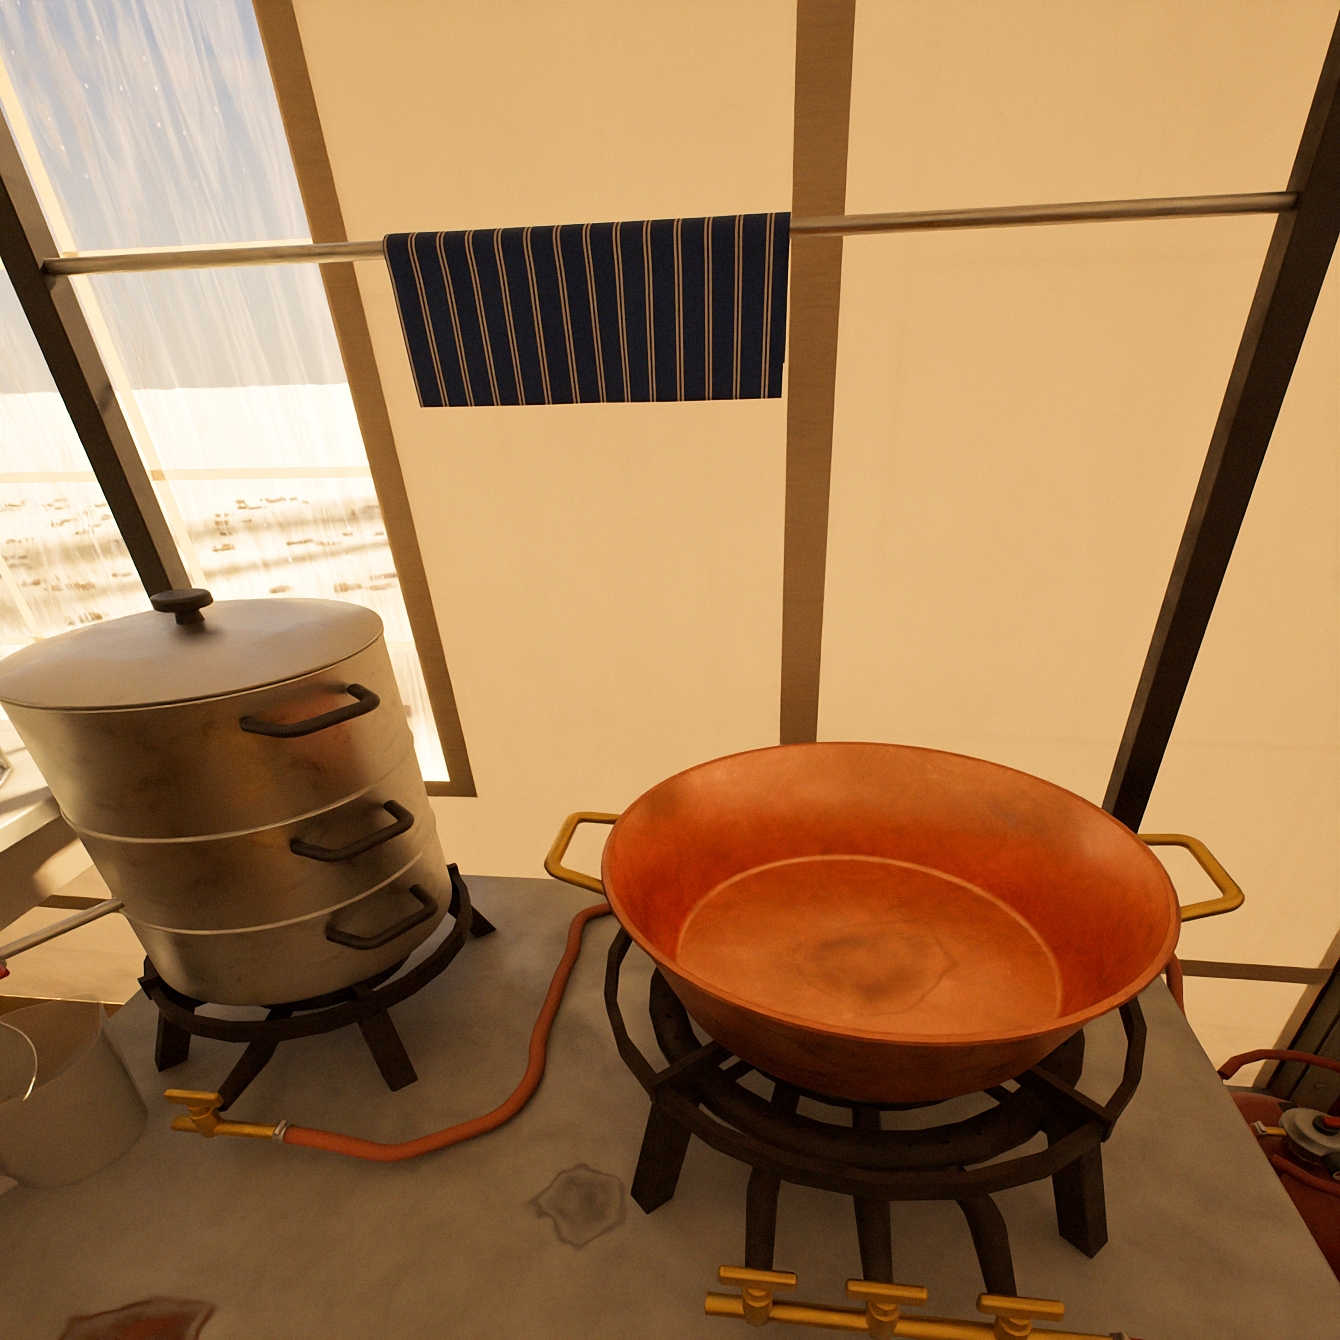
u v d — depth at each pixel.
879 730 1.011
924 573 0.893
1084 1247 0.585
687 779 0.737
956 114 0.676
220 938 0.644
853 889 0.760
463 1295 0.576
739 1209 0.628
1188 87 0.650
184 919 0.634
